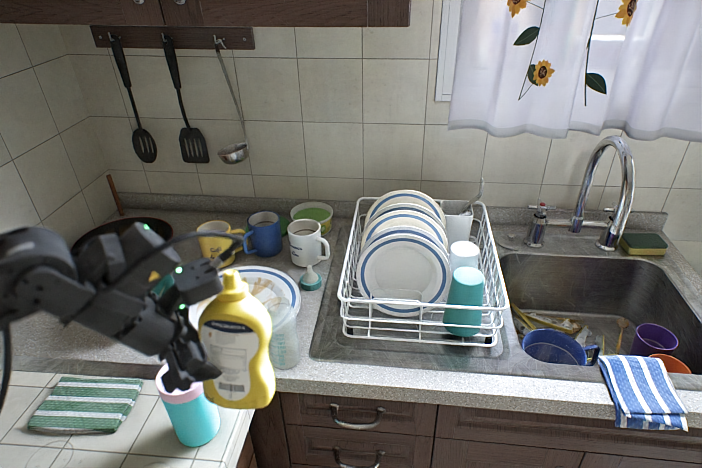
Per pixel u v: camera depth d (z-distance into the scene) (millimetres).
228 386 619
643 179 1216
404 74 1134
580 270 1200
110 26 1134
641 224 1267
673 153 1171
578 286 1224
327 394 888
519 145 1201
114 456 754
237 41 1120
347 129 1226
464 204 1149
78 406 820
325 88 1173
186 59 1172
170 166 1345
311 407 980
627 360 870
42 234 450
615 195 1248
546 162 1218
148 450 761
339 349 929
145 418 810
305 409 983
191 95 1222
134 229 484
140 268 478
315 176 1312
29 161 1091
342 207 1338
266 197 1368
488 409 922
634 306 1217
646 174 1208
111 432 788
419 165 1260
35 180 1110
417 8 1053
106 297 464
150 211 1405
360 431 994
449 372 880
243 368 609
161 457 750
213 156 1313
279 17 802
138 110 1261
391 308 969
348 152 1262
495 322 995
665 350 994
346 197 1339
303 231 1188
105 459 750
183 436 745
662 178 1210
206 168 1336
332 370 889
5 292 414
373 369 889
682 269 1131
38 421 798
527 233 1216
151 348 531
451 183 1279
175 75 1149
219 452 755
